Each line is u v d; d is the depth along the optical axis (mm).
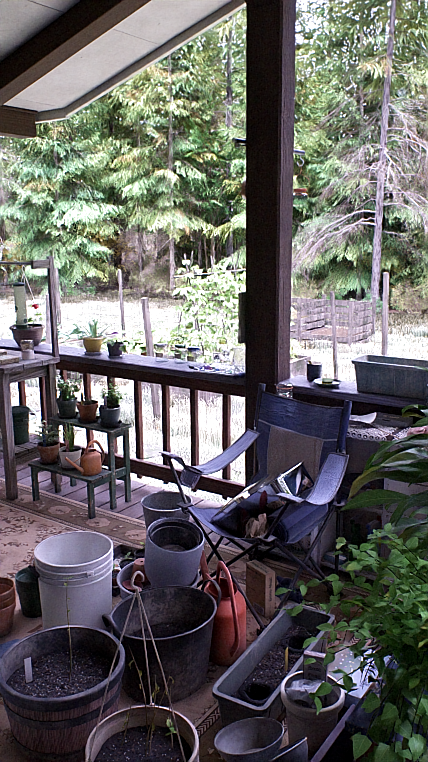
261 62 3101
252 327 3388
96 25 3661
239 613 2430
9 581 2696
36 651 2225
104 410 3781
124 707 2248
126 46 4288
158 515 3217
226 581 2574
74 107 4924
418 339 14961
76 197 26942
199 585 2832
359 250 23375
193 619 2482
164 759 1782
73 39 3746
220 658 2446
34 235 26835
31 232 26341
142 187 25452
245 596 2679
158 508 3435
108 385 4231
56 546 2723
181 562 2549
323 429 2851
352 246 22618
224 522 2861
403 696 1154
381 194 19269
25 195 24920
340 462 2746
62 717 1927
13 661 2148
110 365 4003
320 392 3244
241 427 8214
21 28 3770
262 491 2723
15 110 4951
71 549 2756
